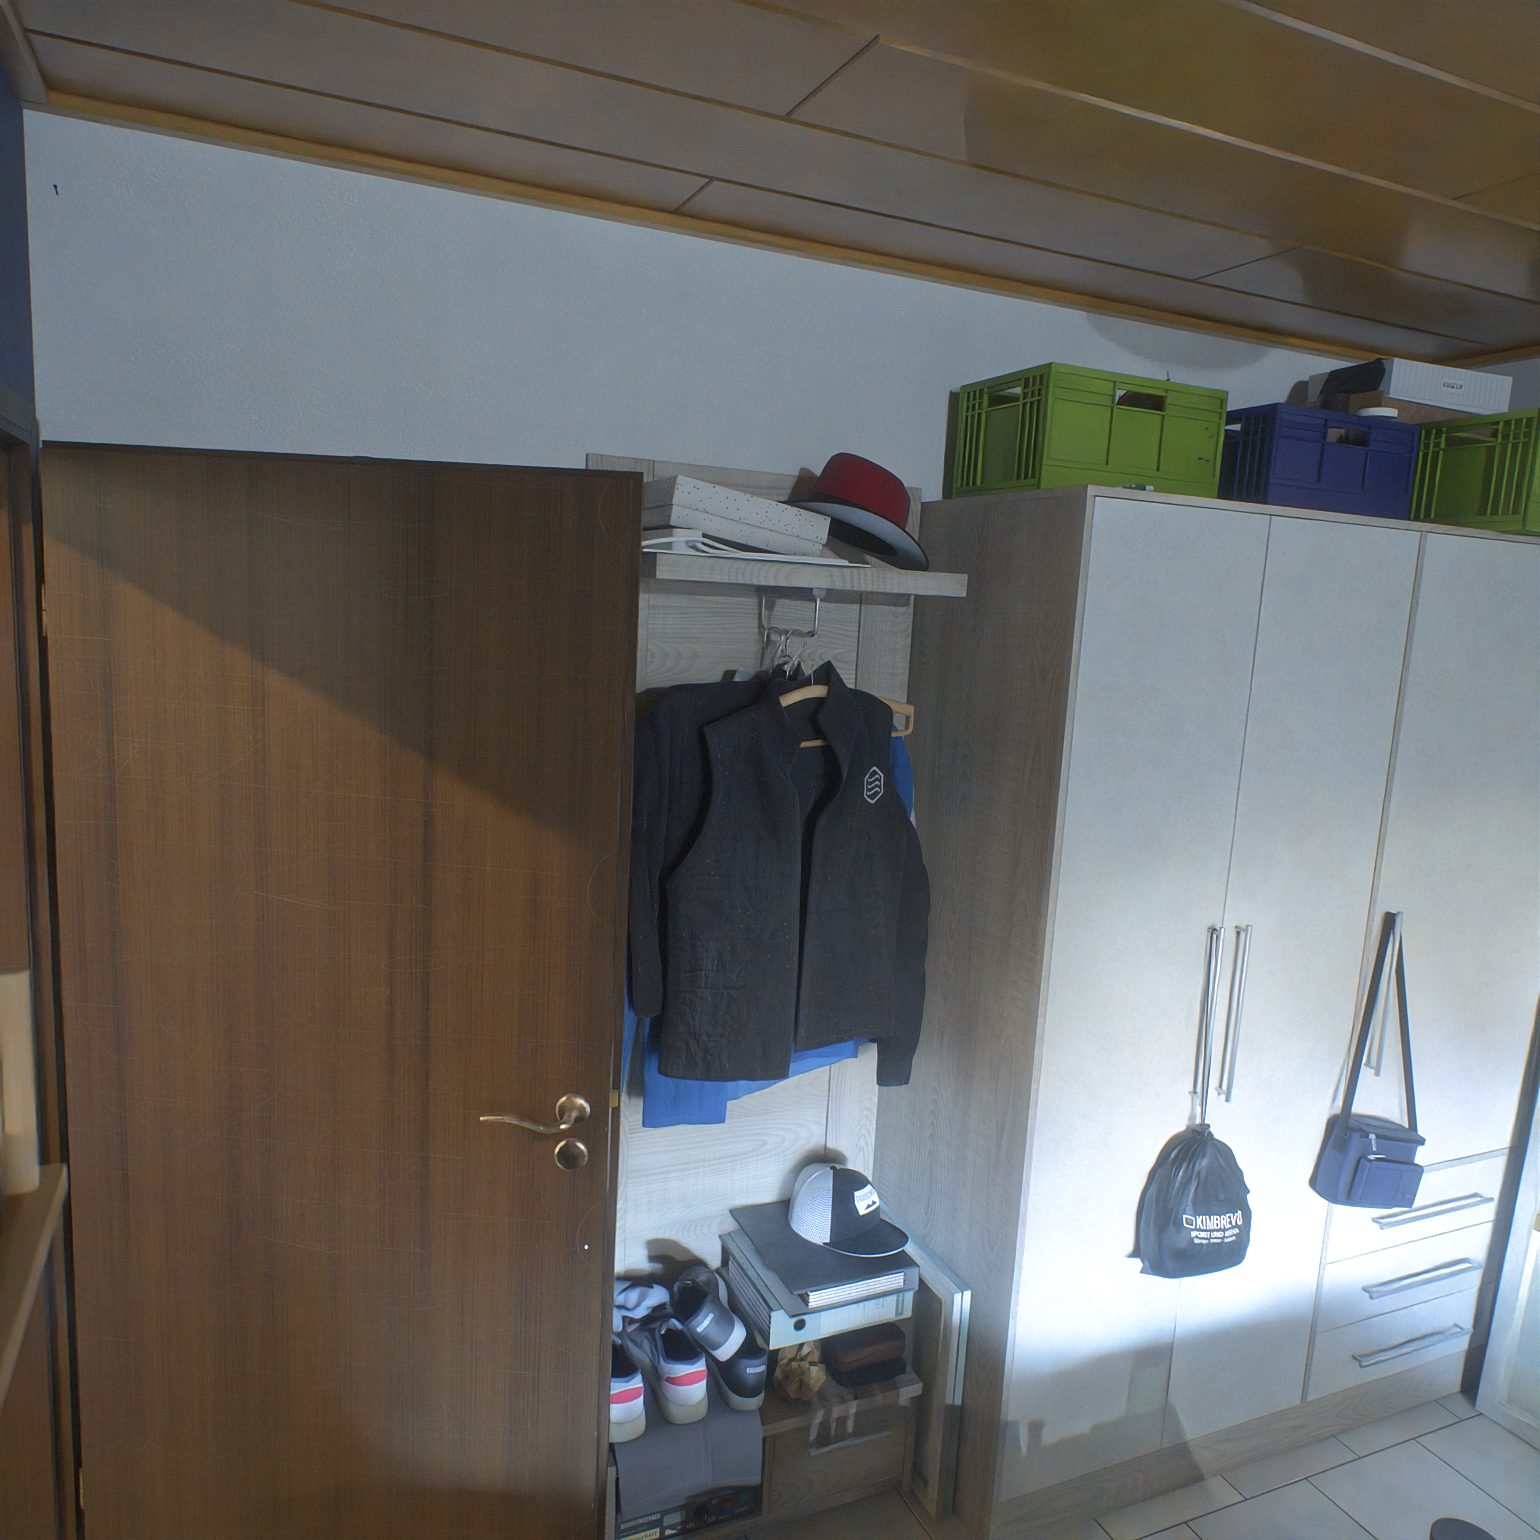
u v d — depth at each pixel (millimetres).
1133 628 2011
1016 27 1351
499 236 1994
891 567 2380
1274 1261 2441
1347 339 2708
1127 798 2068
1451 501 2430
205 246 1819
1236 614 2103
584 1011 1719
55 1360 1828
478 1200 1769
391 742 1662
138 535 1624
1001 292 2387
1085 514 1930
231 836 1688
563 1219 1771
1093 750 2019
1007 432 2217
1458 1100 2611
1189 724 2100
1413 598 2285
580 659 1639
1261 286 2324
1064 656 1985
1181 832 2135
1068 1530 2311
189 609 1638
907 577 2101
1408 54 1364
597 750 1659
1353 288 2304
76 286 1759
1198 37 1351
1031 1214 2137
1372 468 2323
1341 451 2281
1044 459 2106
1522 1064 2689
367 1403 1825
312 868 1693
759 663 2298
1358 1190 2357
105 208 1758
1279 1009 2321
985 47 1403
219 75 1600
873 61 1454
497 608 1630
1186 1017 2218
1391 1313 2638
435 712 1655
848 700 2097
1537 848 2579
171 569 1630
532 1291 1791
